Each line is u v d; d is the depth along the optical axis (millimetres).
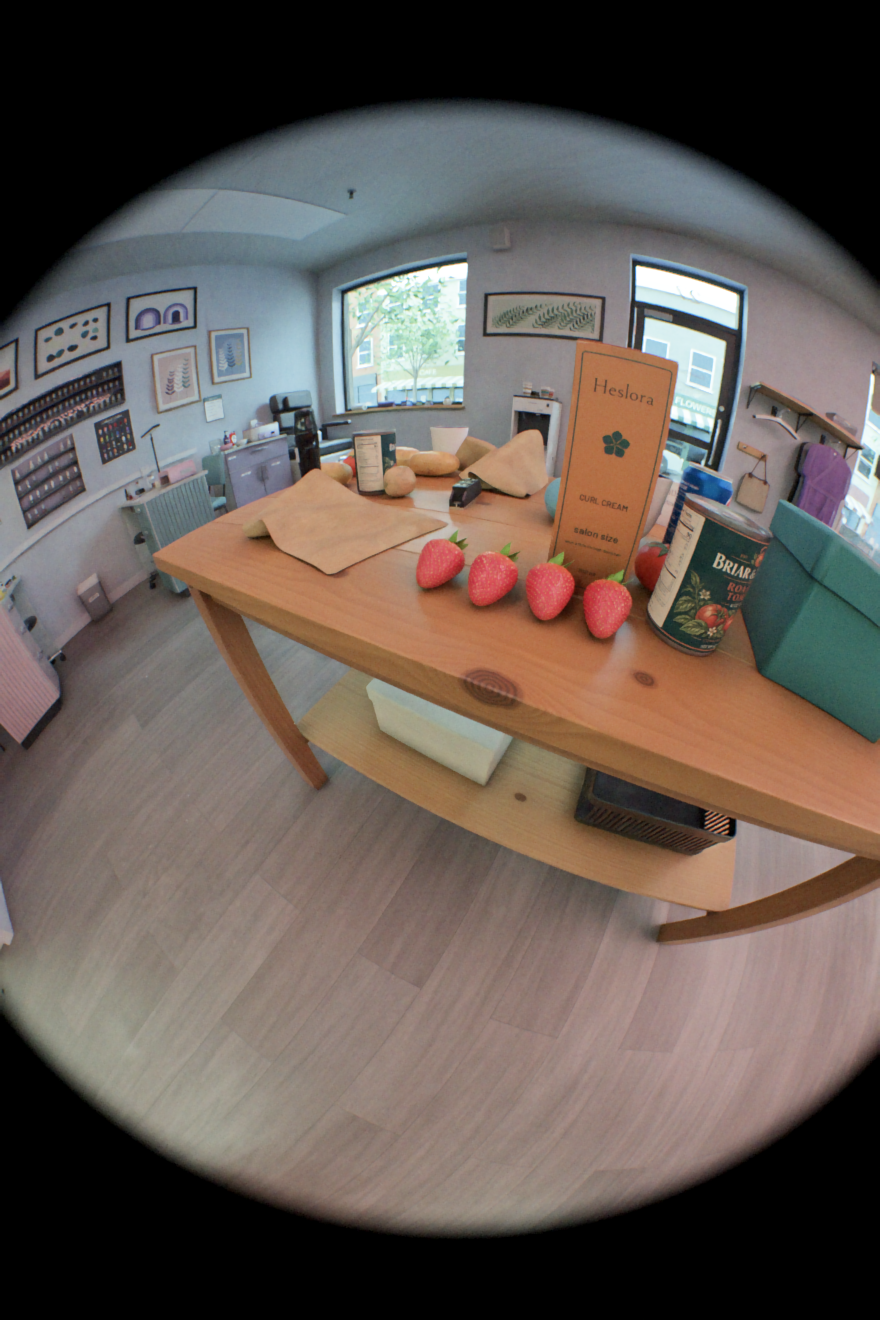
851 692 132
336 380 2636
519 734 265
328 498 373
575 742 170
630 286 1046
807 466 1110
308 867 720
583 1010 451
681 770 144
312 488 372
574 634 211
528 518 380
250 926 568
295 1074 276
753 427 1347
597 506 195
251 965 488
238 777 889
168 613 1581
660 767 150
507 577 218
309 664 1275
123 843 620
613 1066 306
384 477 408
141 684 1143
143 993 288
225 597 278
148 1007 260
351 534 328
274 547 317
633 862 540
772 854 654
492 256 1204
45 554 996
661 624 206
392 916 649
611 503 189
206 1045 254
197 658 1286
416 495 446
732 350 1061
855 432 643
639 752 151
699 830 450
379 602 232
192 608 1607
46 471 714
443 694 199
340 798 879
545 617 210
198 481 1426
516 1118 220
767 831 719
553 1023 435
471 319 1757
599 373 133
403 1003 483
